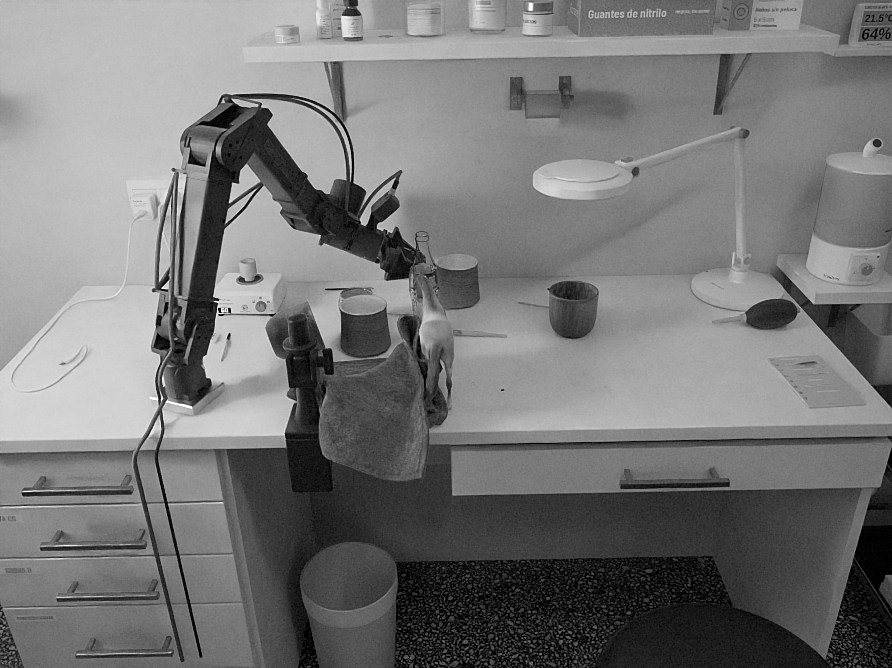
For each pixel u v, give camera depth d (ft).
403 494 6.264
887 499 6.327
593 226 5.270
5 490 4.015
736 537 5.999
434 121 4.949
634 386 4.158
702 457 3.959
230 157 3.808
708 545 6.528
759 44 4.195
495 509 6.339
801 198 5.195
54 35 4.702
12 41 4.715
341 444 3.652
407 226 5.259
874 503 6.207
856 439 3.965
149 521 3.900
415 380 4.037
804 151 5.054
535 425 3.859
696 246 5.340
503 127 4.969
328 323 4.858
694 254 5.366
